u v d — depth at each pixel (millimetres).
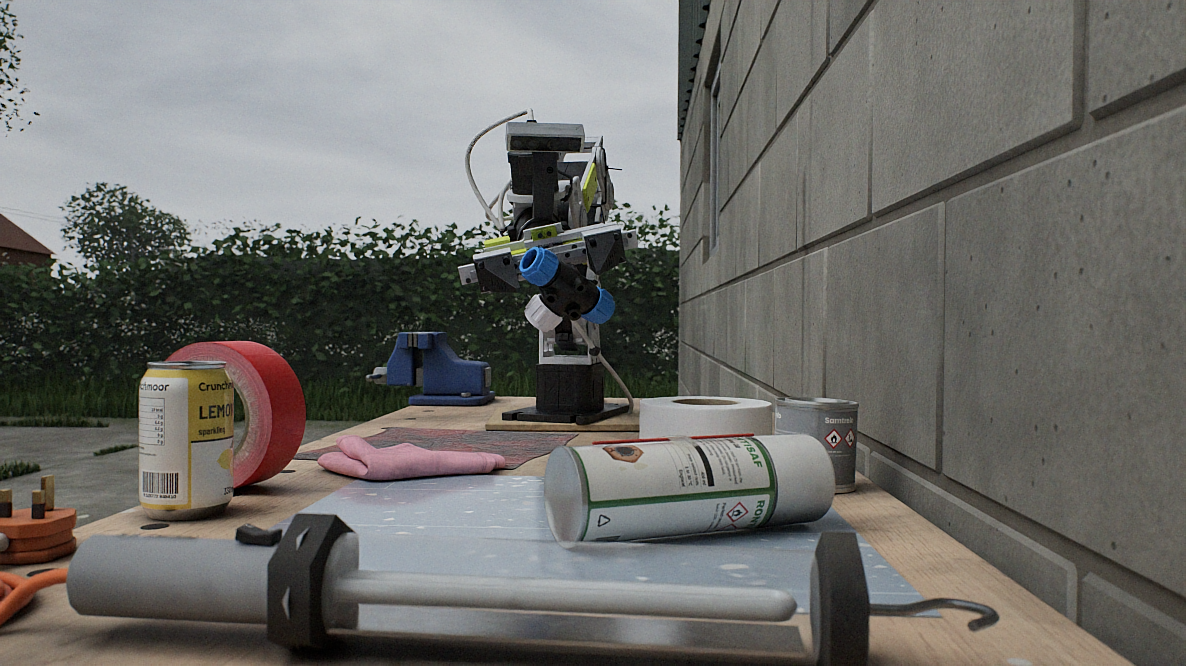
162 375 668
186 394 667
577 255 1031
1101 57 463
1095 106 469
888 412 860
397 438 1142
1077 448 487
